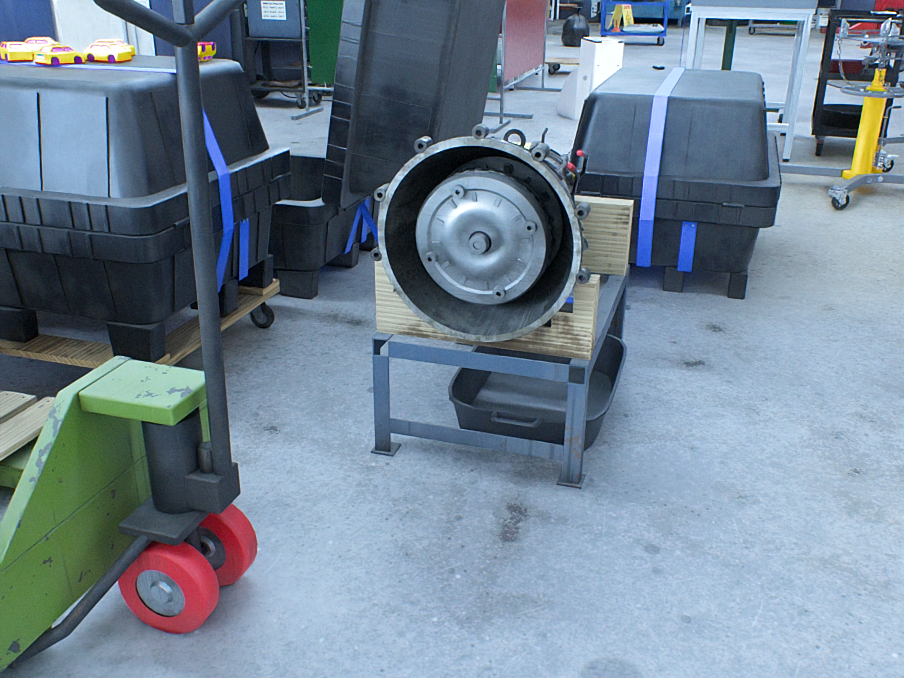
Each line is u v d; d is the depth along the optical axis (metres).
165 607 1.556
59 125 2.086
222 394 1.445
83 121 2.059
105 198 2.075
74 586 1.508
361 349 2.724
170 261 2.220
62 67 2.301
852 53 11.595
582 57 7.885
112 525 1.588
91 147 2.067
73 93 2.059
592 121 3.074
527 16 7.135
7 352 2.345
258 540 1.831
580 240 1.788
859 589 1.709
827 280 3.357
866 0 15.707
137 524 1.497
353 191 2.908
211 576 1.535
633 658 1.534
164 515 1.522
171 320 2.923
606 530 1.876
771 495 2.005
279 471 2.076
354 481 2.040
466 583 1.712
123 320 2.242
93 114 2.048
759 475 2.082
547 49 11.686
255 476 2.055
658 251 3.161
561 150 5.571
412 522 1.895
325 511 1.929
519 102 7.395
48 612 1.453
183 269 2.277
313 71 6.545
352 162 2.844
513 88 8.181
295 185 3.681
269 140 5.771
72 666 1.503
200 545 1.612
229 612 1.630
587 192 3.093
